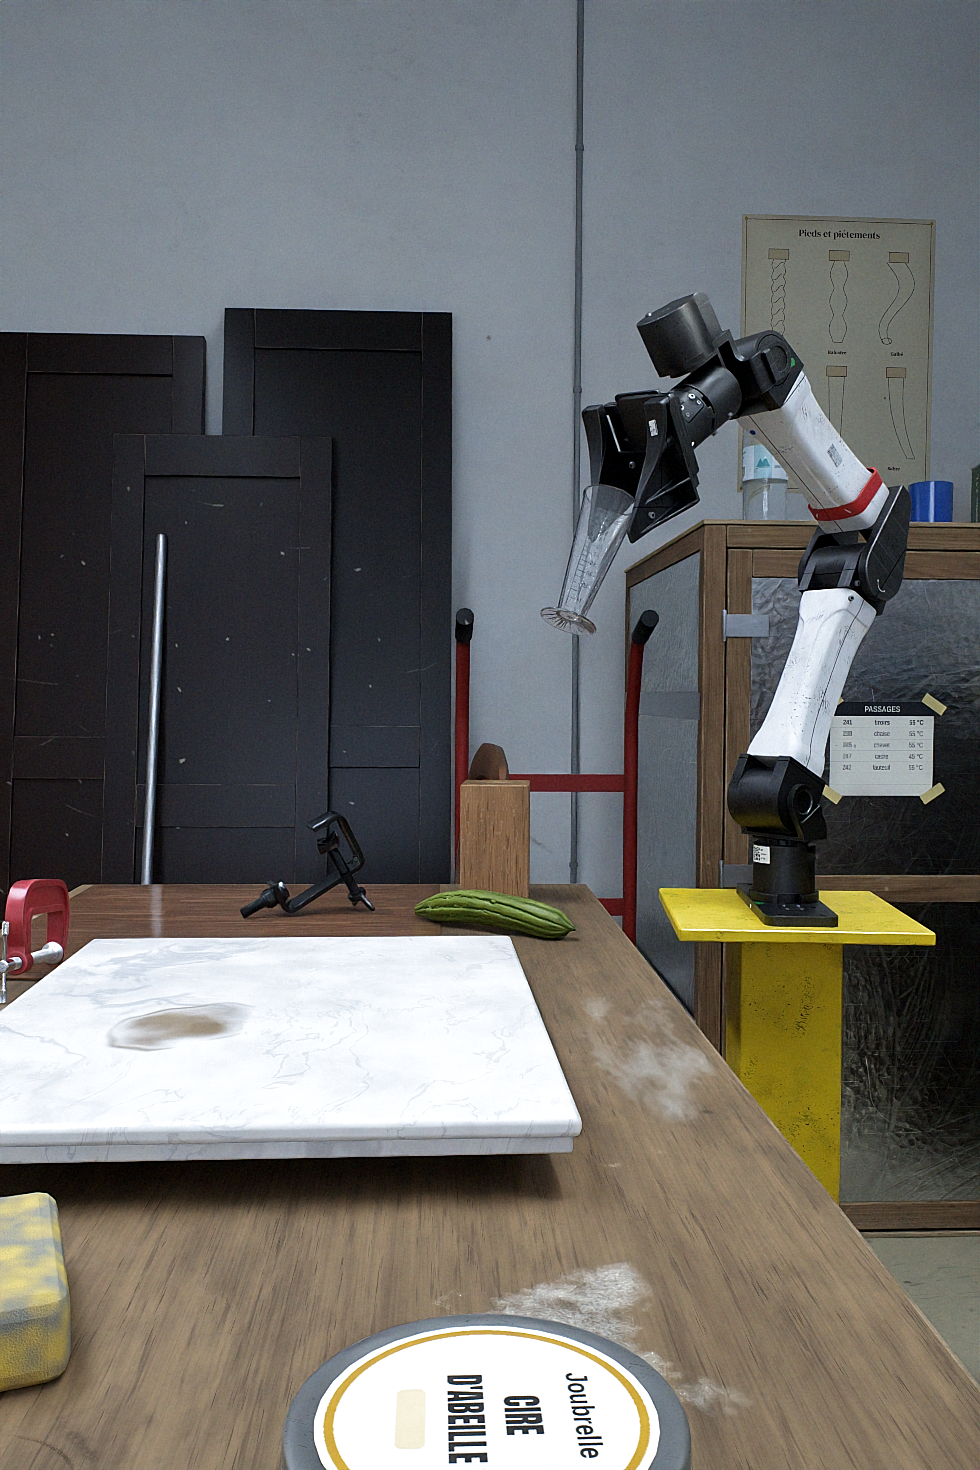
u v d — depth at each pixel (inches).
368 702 114.06
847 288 120.28
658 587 102.61
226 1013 30.15
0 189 116.24
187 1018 29.83
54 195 116.50
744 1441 15.74
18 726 112.61
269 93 117.13
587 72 118.52
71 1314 18.84
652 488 41.86
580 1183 23.98
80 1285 19.75
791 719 47.90
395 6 117.41
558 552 120.07
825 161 119.95
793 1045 47.01
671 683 96.79
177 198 117.07
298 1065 26.14
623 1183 23.99
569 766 120.89
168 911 52.65
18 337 115.39
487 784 55.61
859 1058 86.54
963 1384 17.07
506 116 118.29
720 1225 22.12
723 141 119.39
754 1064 47.12
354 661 114.33
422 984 33.43
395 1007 30.98
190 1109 23.35
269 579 113.19
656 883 102.96
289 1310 19.00
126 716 110.95
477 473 119.41
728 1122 27.44
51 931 42.59
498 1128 22.96
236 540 113.37
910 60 119.99
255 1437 15.76
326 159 117.61
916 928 44.74
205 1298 19.36
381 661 114.46
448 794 113.18
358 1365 13.09
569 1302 19.30
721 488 120.62
